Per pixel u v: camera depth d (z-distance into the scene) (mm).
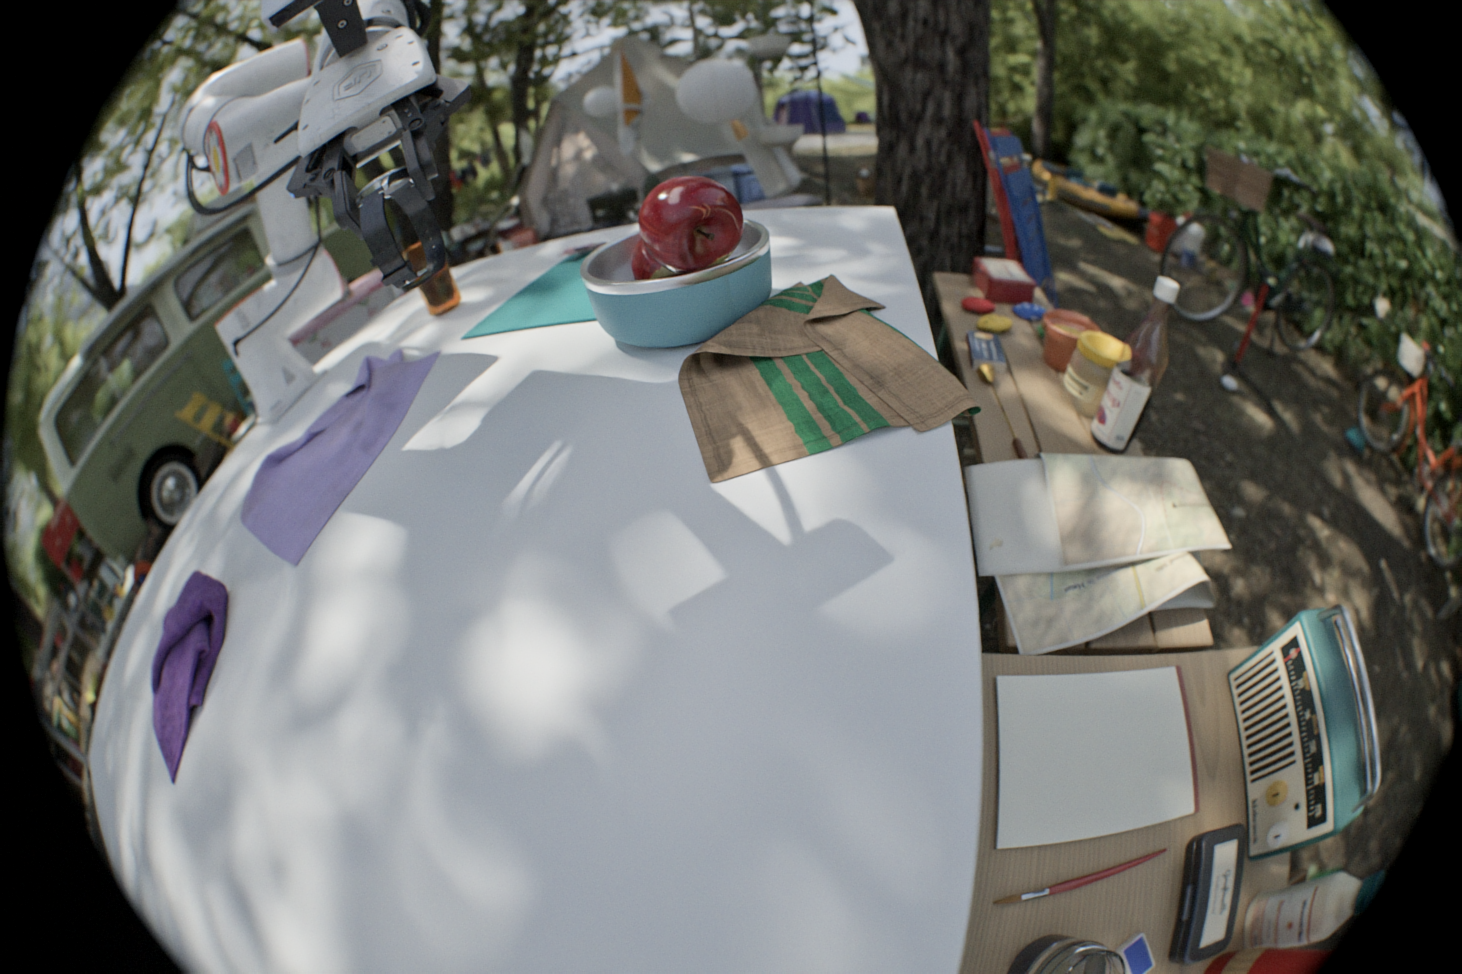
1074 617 393
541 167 3811
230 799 99
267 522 288
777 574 200
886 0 735
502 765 145
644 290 308
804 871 113
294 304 481
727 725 154
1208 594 359
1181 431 1155
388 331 640
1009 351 765
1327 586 584
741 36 11222
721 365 330
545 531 235
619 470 263
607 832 127
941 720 143
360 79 130
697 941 97
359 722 155
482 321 510
